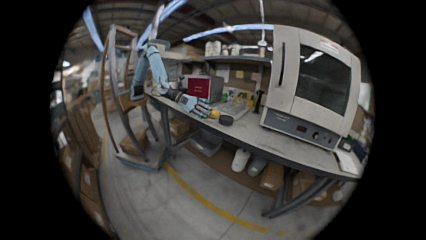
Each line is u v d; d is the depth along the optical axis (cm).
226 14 226.0
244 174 86.4
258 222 38.5
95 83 225.6
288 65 28.0
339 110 18.3
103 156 70.0
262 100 94.7
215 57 88.0
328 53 12.2
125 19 124.2
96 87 238.6
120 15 89.1
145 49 42.2
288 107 32.6
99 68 227.7
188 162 117.8
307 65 45.9
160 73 41.9
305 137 31.5
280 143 34.9
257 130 45.5
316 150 25.8
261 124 46.7
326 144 22.1
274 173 68.4
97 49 159.8
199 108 43.4
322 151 23.6
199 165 115.5
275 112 40.6
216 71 125.1
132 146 83.6
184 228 34.5
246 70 100.1
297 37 20.2
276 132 44.1
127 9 64.8
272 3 100.8
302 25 110.0
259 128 47.6
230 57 78.7
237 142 38.5
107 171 54.4
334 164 12.2
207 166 115.3
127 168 77.8
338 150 17.8
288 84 30.4
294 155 26.6
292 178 68.0
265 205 56.6
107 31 118.9
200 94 59.0
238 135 40.6
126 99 63.7
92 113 163.2
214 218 49.2
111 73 44.4
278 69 31.4
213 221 45.8
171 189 74.7
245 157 80.7
